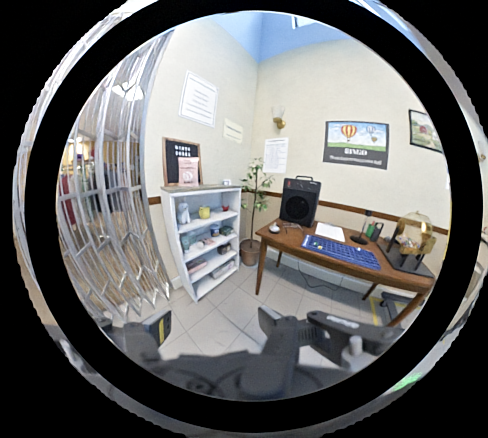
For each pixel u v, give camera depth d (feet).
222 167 3.553
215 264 3.044
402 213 1.897
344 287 3.074
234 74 2.718
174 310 2.121
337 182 2.939
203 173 3.039
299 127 3.240
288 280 3.638
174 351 1.177
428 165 1.204
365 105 1.912
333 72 2.042
